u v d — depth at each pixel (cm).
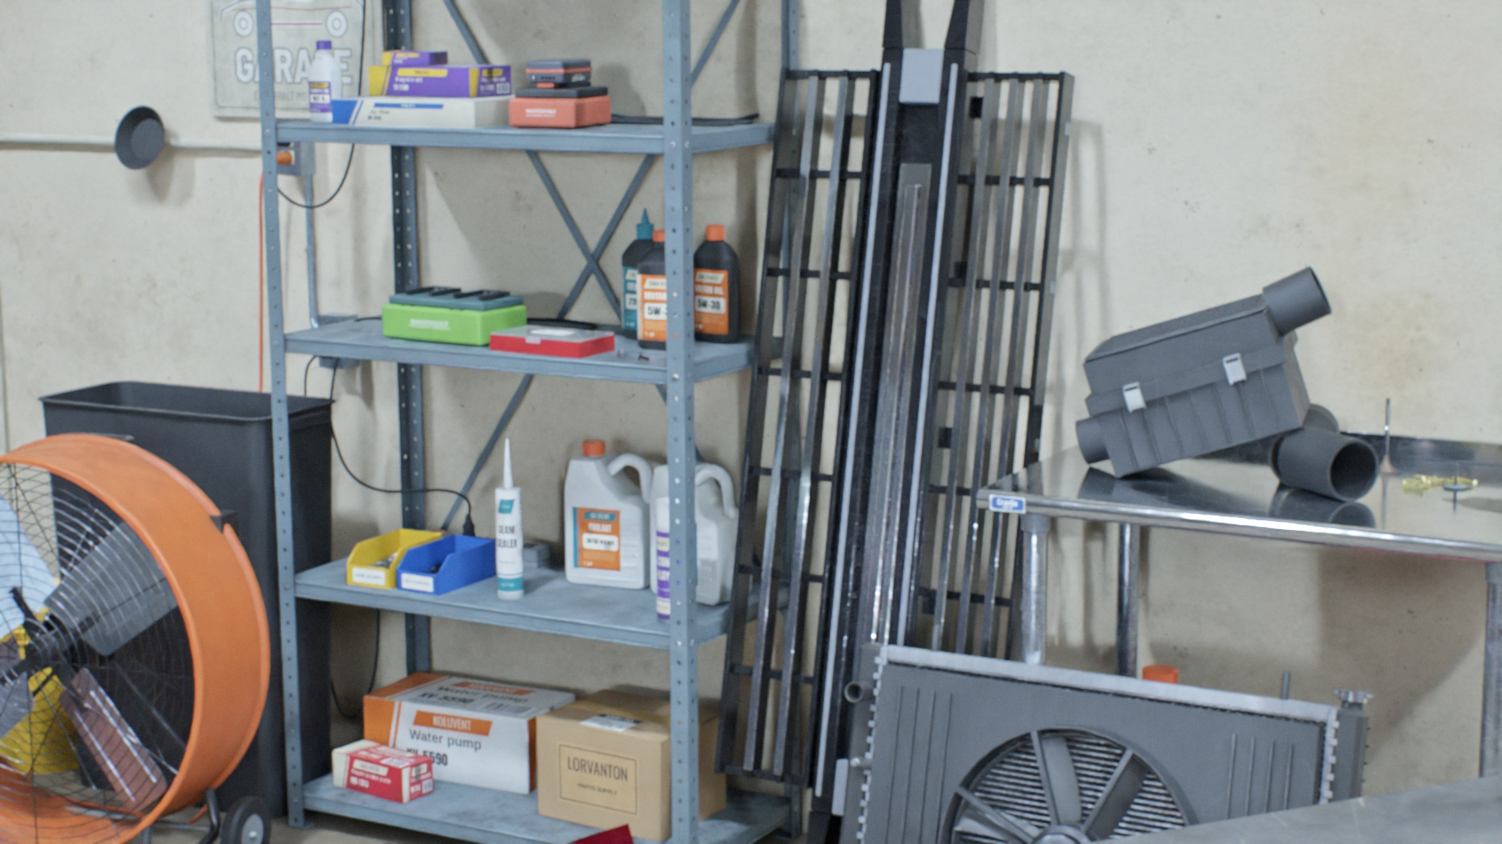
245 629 461.0
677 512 442.1
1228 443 394.3
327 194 528.8
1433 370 418.7
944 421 441.0
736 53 474.7
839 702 444.3
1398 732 431.7
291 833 496.4
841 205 452.7
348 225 527.4
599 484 479.0
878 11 458.7
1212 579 444.1
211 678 450.3
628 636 452.2
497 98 464.6
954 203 437.7
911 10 450.0
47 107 564.5
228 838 467.0
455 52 506.7
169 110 546.8
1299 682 439.2
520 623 463.9
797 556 449.5
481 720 497.4
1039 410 431.0
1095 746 390.9
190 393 526.0
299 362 540.0
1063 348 451.2
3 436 588.2
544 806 481.7
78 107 559.8
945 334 438.4
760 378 456.4
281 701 500.9
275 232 477.2
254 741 501.1
